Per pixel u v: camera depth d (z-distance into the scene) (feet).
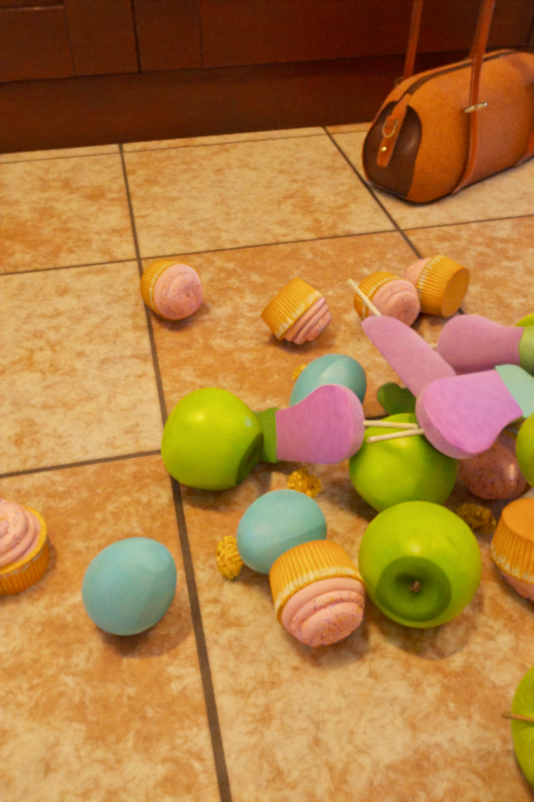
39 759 1.387
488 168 3.264
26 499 1.884
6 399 2.187
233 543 1.687
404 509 1.539
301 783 1.351
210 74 3.563
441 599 1.434
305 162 3.510
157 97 3.580
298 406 1.832
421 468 1.659
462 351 2.089
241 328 2.462
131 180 3.366
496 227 3.000
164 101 3.599
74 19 3.261
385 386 2.017
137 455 2.011
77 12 3.245
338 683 1.499
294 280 2.297
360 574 1.556
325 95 3.753
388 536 1.490
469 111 2.933
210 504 1.868
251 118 3.748
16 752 1.397
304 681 1.503
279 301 2.268
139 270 2.762
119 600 1.444
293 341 2.405
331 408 1.723
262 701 1.471
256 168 3.460
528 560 1.549
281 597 1.491
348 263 2.784
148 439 2.052
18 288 2.660
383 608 1.493
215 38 3.439
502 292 2.626
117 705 1.467
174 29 3.375
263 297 2.607
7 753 1.395
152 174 3.415
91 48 3.352
